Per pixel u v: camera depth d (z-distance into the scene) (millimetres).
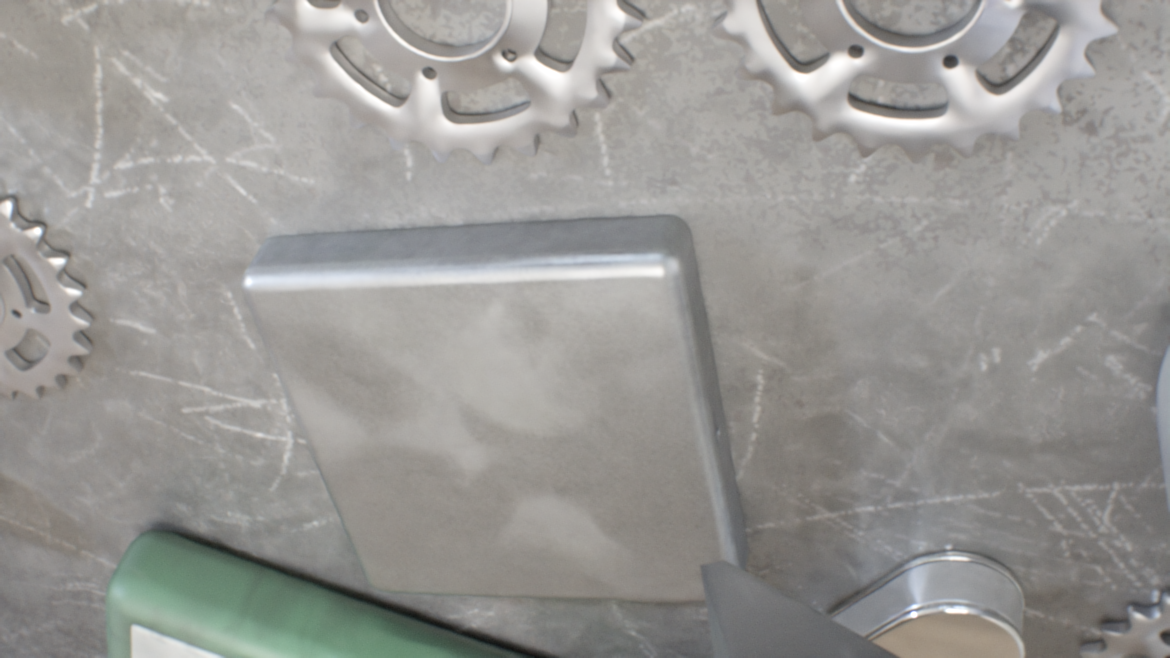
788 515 312
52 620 411
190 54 267
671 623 345
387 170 275
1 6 268
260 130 275
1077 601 311
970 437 286
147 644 349
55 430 351
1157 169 237
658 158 260
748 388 291
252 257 297
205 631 344
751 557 323
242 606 348
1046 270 256
